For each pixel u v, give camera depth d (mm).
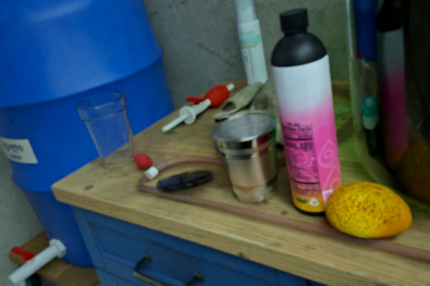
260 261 466
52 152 849
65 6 769
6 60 785
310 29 840
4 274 1154
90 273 976
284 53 410
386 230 405
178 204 560
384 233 406
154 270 665
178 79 1113
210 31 984
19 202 1162
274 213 496
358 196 419
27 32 764
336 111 700
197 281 573
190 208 545
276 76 425
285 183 549
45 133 833
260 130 542
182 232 532
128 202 593
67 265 1023
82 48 791
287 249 438
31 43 770
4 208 1135
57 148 844
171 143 743
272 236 461
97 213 678
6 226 1144
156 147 742
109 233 700
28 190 912
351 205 415
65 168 862
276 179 523
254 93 720
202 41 1011
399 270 385
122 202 597
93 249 743
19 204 1163
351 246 423
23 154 873
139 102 877
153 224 564
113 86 830
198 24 996
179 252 600
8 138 876
